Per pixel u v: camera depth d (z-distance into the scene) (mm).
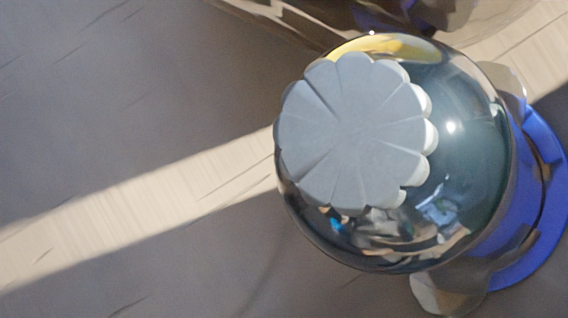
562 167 249
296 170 126
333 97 126
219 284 262
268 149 262
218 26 265
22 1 273
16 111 272
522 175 171
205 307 262
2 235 271
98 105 269
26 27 273
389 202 124
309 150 126
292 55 262
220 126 264
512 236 204
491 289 250
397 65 125
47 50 272
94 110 269
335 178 125
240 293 261
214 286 262
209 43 265
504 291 251
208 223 263
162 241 265
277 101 262
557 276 250
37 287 269
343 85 126
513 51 254
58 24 271
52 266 269
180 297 263
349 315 257
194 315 262
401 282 255
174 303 263
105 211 267
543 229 249
